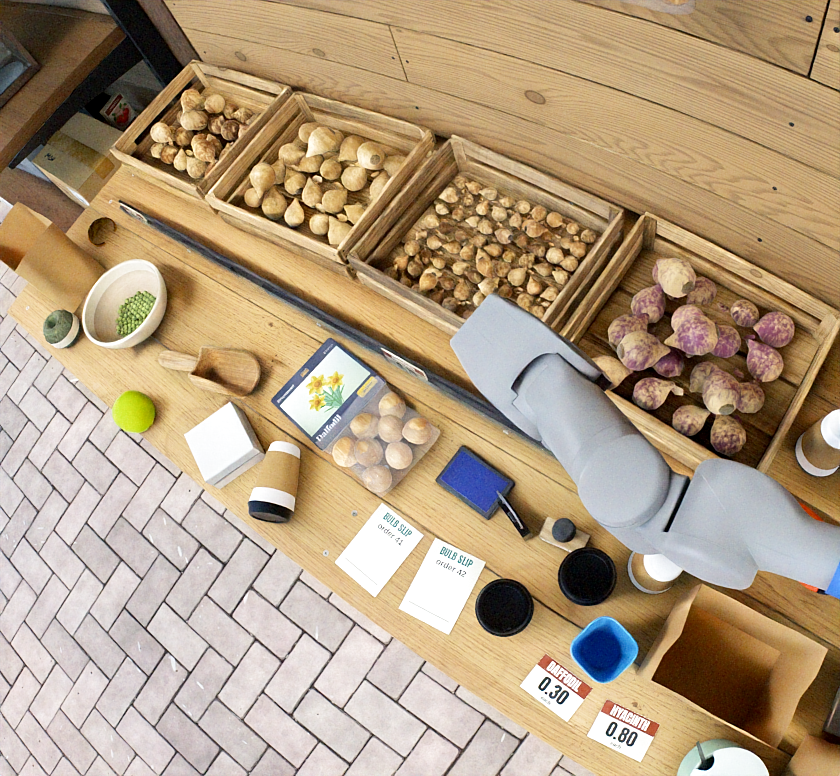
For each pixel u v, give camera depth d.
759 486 0.382
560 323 0.910
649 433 0.816
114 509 1.983
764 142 0.667
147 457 2.019
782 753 0.670
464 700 1.559
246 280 1.096
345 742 1.581
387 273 0.995
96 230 1.239
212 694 1.700
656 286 0.861
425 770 1.514
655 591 0.755
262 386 1.013
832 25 0.483
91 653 1.823
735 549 0.375
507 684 0.780
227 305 1.087
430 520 0.878
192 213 1.189
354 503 0.911
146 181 1.261
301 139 1.148
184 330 1.090
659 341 0.883
